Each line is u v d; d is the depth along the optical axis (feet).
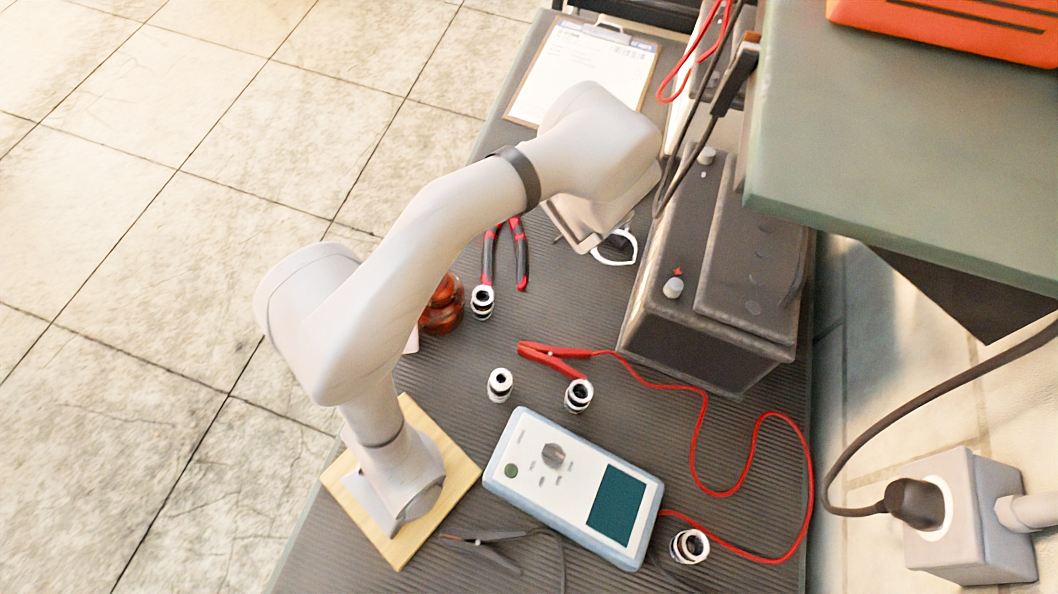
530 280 2.911
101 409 5.201
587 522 2.191
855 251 2.747
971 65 1.684
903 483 1.569
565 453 2.266
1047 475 1.431
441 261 1.062
